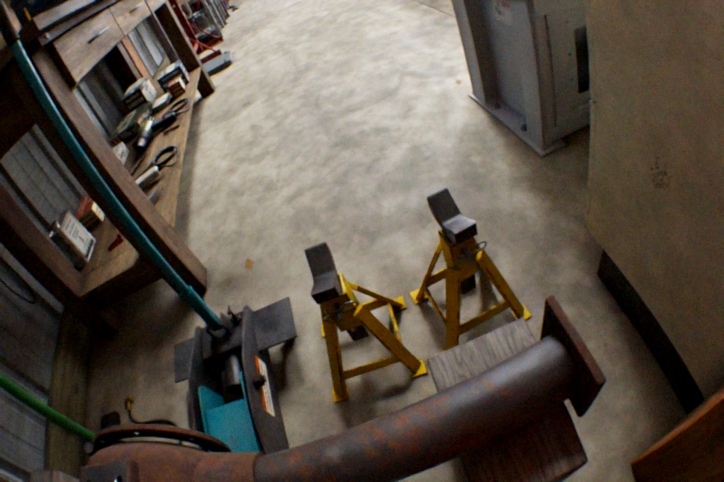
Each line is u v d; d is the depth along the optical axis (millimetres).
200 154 1778
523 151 1095
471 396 367
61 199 1334
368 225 1108
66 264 1027
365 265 1020
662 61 340
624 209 580
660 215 478
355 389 807
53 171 1322
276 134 1631
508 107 1239
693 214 393
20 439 676
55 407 853
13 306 886
